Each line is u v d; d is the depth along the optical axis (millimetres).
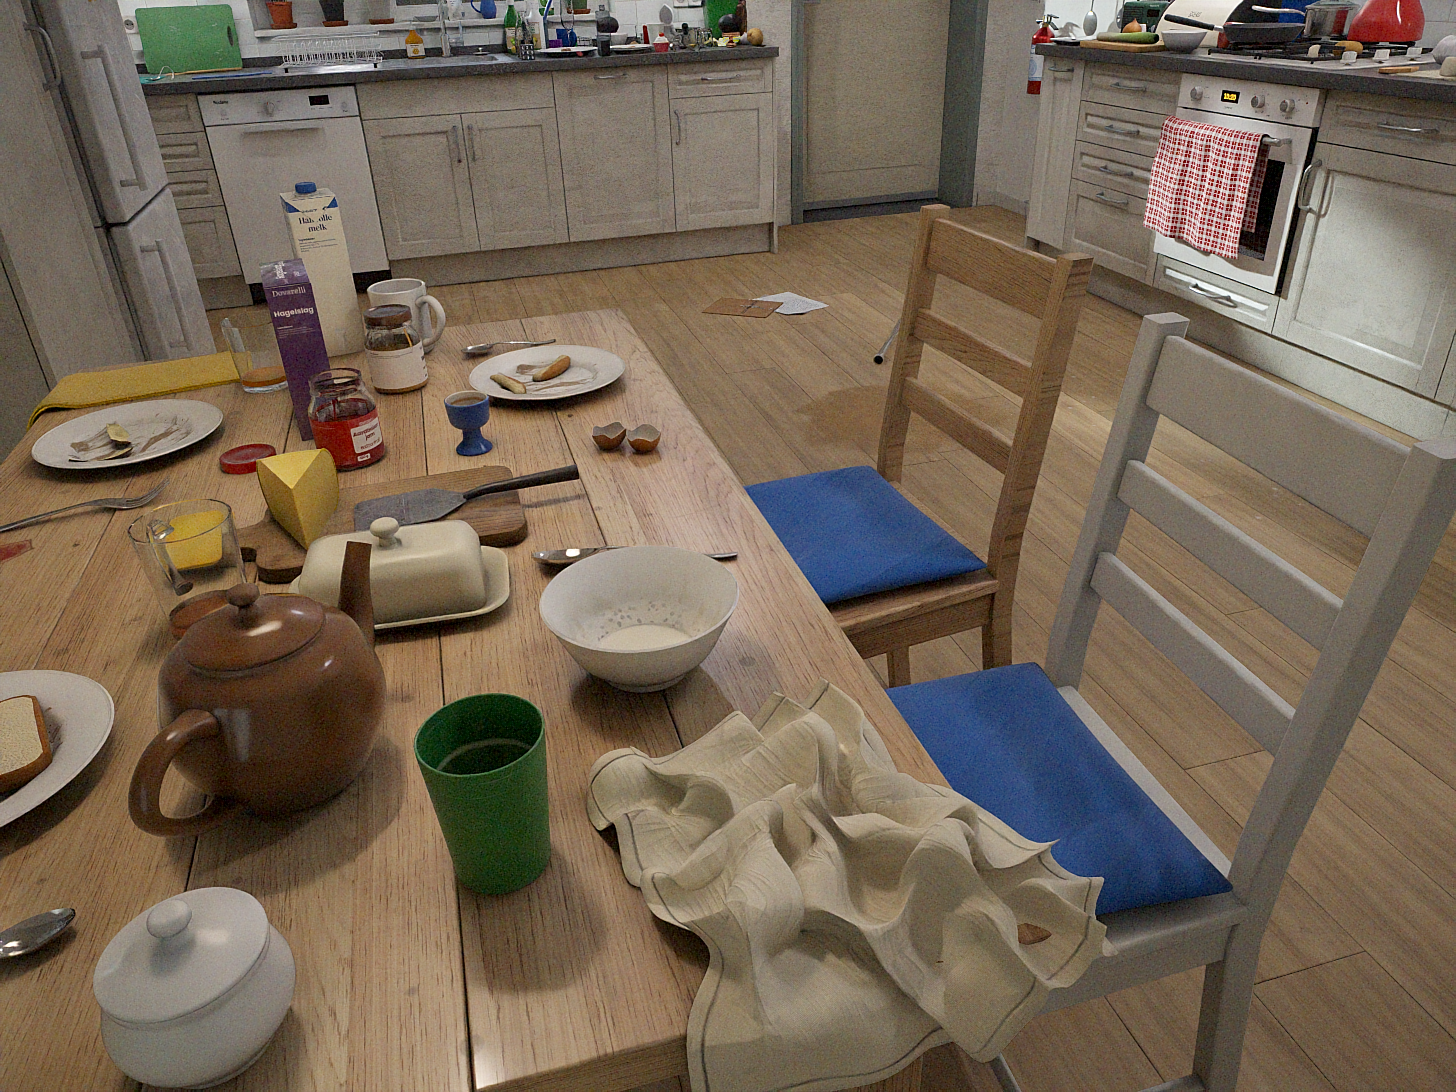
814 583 1382
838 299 4292
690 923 561
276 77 4069
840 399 3310
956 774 1034
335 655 653
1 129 2123
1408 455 769
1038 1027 1351
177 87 3996
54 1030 545
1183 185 3390
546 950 578
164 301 2878
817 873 574
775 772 681
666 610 839
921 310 1595
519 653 832
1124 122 3779
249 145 4178
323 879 630
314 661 643
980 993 554
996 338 3783
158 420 1285
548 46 4733
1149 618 1069
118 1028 480
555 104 4426
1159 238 3651
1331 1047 1313
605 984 557
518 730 628
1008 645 1520
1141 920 934
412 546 867
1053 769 1037
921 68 5636
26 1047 537
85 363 2380
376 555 855
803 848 627
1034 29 5188
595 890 615
